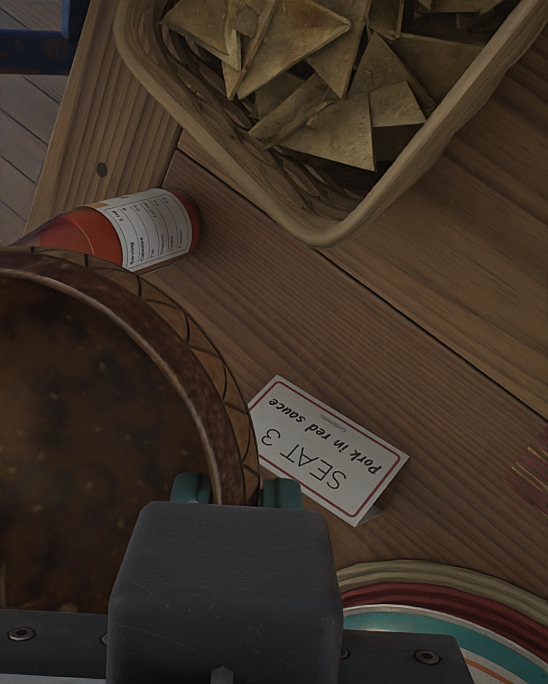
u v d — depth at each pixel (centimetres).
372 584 52.7
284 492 24.8
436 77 38.2
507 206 42.1
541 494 45.3
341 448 49.3
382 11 38.3
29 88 158.2
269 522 14.3
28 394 31.5
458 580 49.3
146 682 11.8
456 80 37.8
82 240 44.9
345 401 50.4
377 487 47.8
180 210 50.3
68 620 15.1
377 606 50.3
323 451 49.1
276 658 11.8
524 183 41.4
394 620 50.0
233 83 40.8
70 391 31.1
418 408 48.0
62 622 15.0
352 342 49.0
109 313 23.1
